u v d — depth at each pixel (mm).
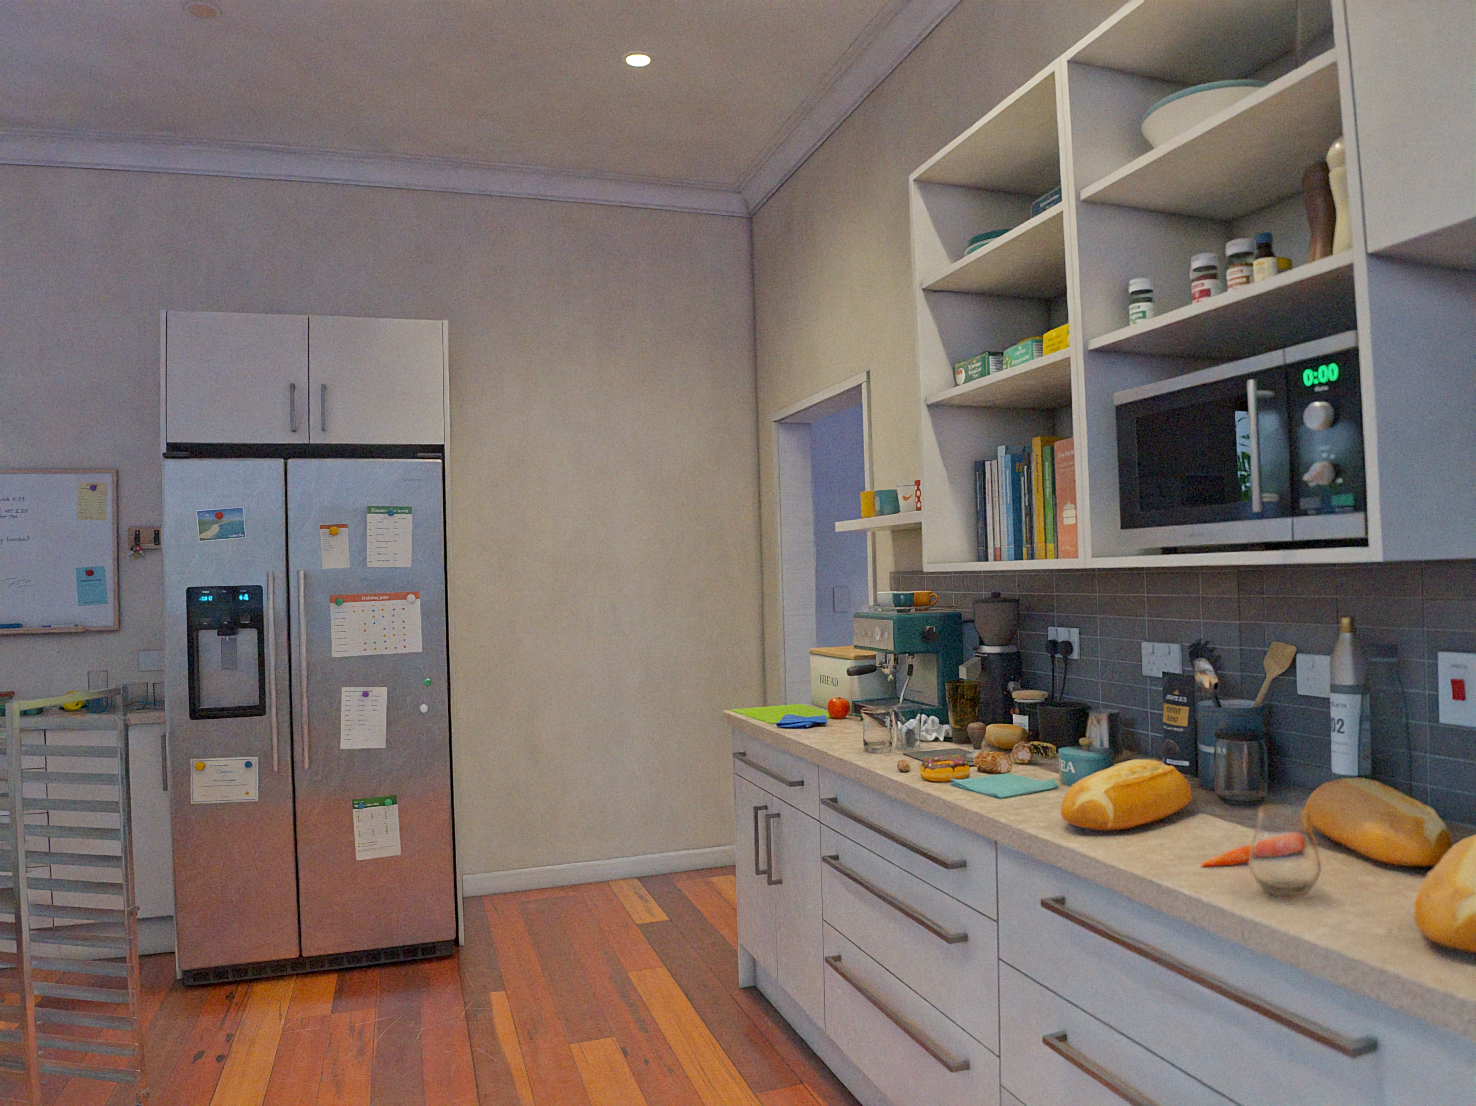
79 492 3694
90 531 3704
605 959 3404
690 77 3473
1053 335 1998
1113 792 1564
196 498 3187
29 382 3657
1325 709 1750
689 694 4468
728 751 4519
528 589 4252
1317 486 1336
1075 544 1968
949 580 2998
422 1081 2563
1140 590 2208
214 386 3335
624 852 4352
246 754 3213
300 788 3264
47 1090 2478
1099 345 1760
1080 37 2352
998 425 2423
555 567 4292
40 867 3318
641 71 3418
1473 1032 901
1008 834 1662
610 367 4395
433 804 3401
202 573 3187
